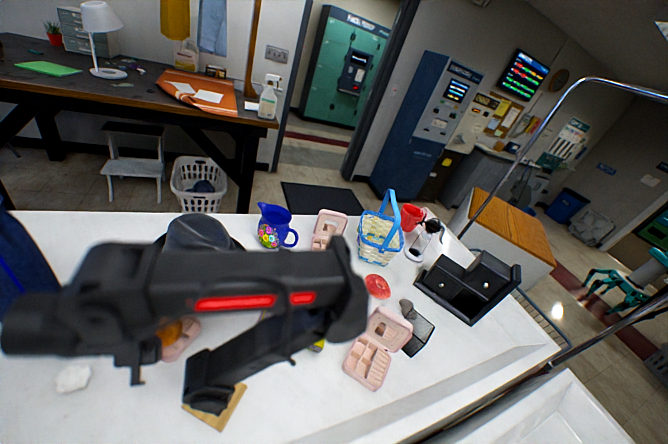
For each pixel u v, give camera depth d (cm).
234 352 35.8
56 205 168.7
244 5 190.2
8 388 38.2
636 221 395.8
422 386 60.6
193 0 179.2
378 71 272.1
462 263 100.9
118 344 24.3
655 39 203.7
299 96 498.4
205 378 35.6
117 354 24.0
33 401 38.1
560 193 478.0
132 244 22.7
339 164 370.0
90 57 160.4
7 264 30.6
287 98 246.2
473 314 80.5
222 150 262.2
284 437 45.3
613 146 425.7
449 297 83.5
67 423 37.5
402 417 46.8
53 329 21.0
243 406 47.3
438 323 78.3
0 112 184.2
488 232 164.2
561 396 63.2
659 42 205.2
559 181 496.5
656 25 166.2
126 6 169.9
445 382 61.1
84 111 125.1
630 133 404.7
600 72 337.4
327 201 278.6
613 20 206.2
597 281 272.2
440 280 83.8
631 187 403.4
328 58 424.0
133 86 139.4
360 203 298.2
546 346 72.2
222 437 42.6
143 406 42.5
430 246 111.9
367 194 321.5
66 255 59.3
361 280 26.4
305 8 201.8
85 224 68.0
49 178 185.8
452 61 222.5
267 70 225.9
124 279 19.9
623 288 260.0
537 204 528.8
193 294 21.9
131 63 165.8
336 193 298.4
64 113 198.8
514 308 83.6
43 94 115.1
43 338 21.1
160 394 44.6
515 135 365.9
